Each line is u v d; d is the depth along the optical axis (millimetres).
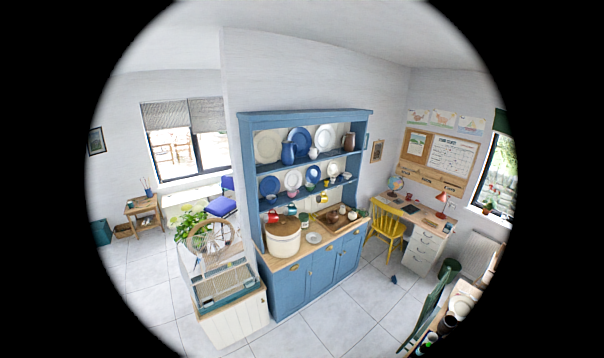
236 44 1127
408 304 1970
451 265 2246
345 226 1837
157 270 2283
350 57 1688
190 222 2352
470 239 2072
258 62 1249
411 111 2472
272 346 1598
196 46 1480
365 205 2820
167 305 1862
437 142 2277
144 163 2891
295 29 1152
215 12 829
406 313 1873
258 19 970
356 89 1876
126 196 2865
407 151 2637
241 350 1541
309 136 1664
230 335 1481
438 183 2320
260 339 1653
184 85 2857
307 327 1780
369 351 1542
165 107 2847
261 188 1561
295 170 1724
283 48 1310
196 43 1385
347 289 2190
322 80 1604
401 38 1176
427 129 2357
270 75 1332
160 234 2929
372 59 1860
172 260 2467
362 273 2402
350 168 2100
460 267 2102
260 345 1600
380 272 2409
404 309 1919
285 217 1620
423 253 2182
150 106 2716
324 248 1741
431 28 888
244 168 1421
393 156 2808
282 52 1317
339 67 1658
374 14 841
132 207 2621
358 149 1938
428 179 2420
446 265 2284
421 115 2375
